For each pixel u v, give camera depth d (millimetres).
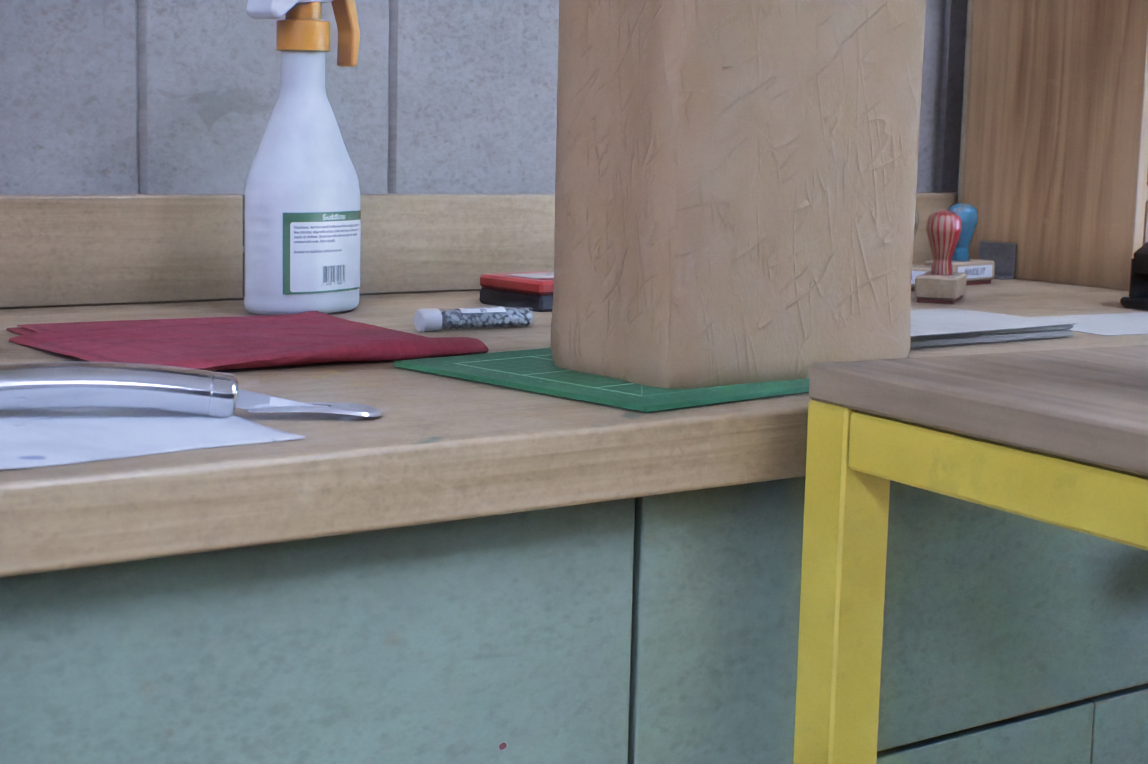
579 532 769
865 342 894
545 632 765
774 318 859
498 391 831
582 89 864
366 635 714
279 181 1106
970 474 706
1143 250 1308
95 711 651
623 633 790
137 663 658
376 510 683
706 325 832
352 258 1152
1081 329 1158
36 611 633
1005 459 689
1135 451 631
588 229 869
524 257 1353
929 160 1639
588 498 742
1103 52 1477
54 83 1163
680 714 816
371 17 1290
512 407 785
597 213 863
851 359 890
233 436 692
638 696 800
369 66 1294
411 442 693
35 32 1151
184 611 666
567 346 884
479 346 949
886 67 880
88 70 1175
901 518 885
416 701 731
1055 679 971
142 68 1198
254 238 1117
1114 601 992
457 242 1317
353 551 705
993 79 1571
